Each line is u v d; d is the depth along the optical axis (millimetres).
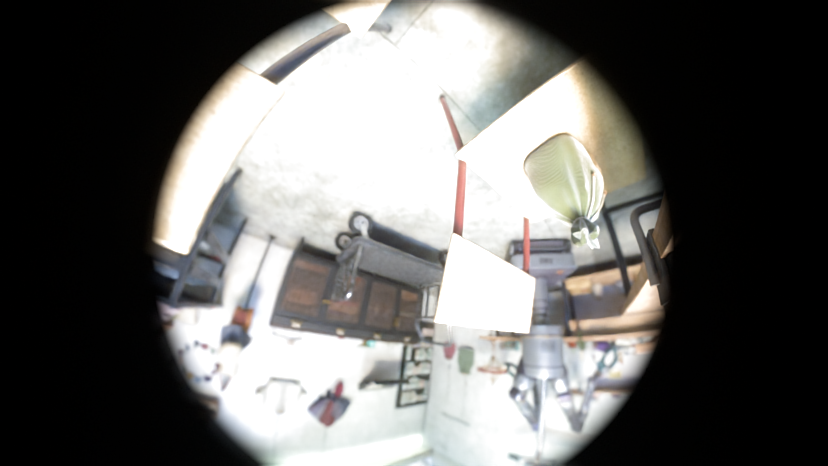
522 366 1357
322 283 2052
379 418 2654
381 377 2893
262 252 2240
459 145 453
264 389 1802
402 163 993
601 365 1269
